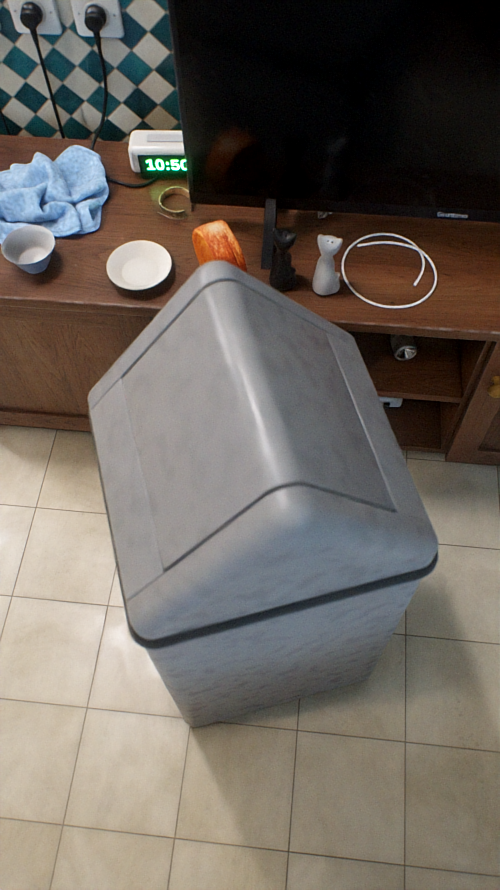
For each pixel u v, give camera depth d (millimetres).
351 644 1135
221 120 1122
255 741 1386
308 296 1236
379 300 1229
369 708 1412
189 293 845
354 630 1065
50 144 1430
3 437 1717
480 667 1446
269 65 1037
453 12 948
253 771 1361
